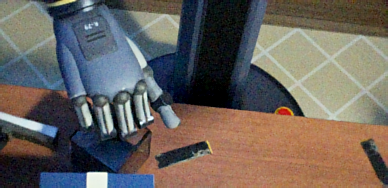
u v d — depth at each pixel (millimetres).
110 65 765
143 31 2331
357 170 1121
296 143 1136
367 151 1136
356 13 2438
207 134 1131
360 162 1128
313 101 2256
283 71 2300
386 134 1156
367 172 1121
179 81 1772
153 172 1094
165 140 1121
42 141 1078
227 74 1720
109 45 769
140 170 1094
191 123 1138
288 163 1118
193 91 1783
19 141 1100
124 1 2386
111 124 793
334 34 2385
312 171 1115
